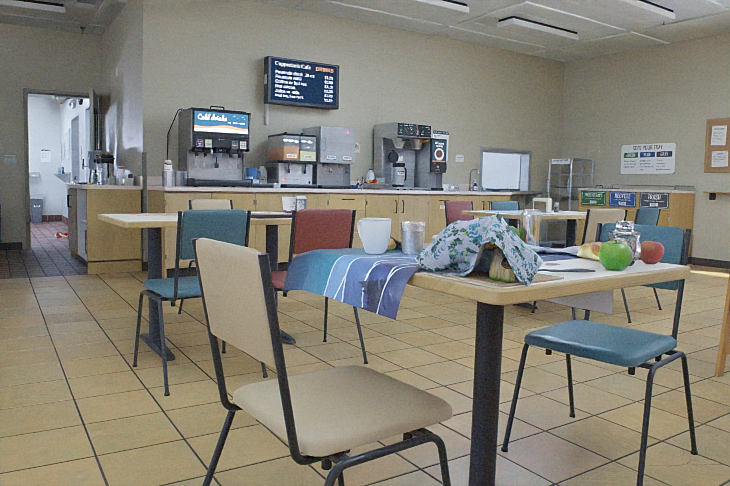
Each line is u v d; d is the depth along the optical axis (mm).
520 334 3870
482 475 1682
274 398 1377
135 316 4149
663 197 7519
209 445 2128
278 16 6809
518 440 2225
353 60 7390
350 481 1892
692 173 7771
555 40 7695
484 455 1676
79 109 10423
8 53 7642
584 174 8924
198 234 2680
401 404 1357
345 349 3442
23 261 6784
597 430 2323
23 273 5907
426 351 3432
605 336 2028
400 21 7378
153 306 3302
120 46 7062
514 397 2125
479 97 8553
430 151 7520
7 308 4275
